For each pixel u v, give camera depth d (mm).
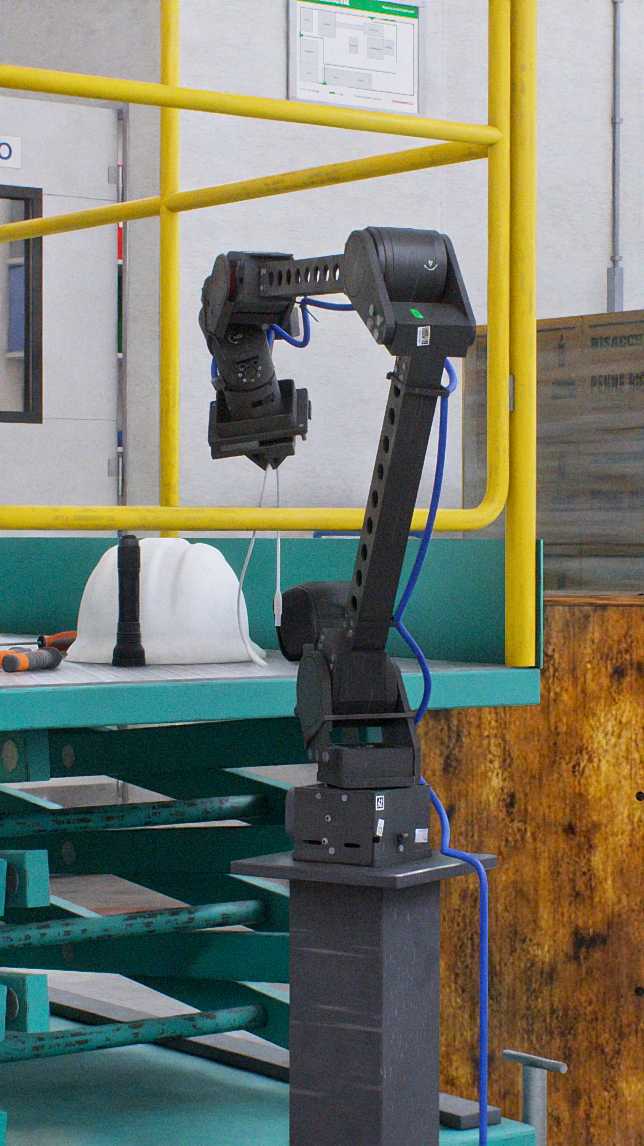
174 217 3424
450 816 3603
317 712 2359
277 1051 3210
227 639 2941
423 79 7158
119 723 2550
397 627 2352
